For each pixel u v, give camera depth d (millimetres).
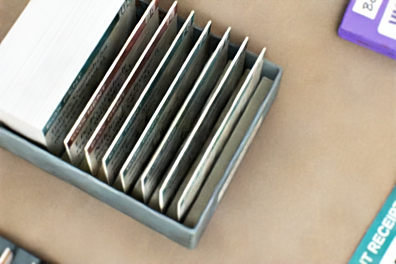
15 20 760
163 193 624
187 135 692
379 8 747
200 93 671
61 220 690
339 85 737
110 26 675
